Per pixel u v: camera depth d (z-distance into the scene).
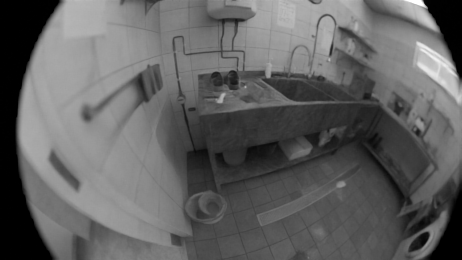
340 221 0.863
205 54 0.957
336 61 1.320
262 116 0.719
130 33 0.307
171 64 0.912
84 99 0.148
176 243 0.668
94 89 0.183
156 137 0.681
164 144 0.807
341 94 1.261
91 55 0.135
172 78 0.995
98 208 0.193
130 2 0.199
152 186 0.500
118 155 0.298
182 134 1.409
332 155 1.581
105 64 0.211
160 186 0.593
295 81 1.275
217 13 0.564
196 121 1.364
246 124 0.723
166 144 0.851
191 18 0.706
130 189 0.321
